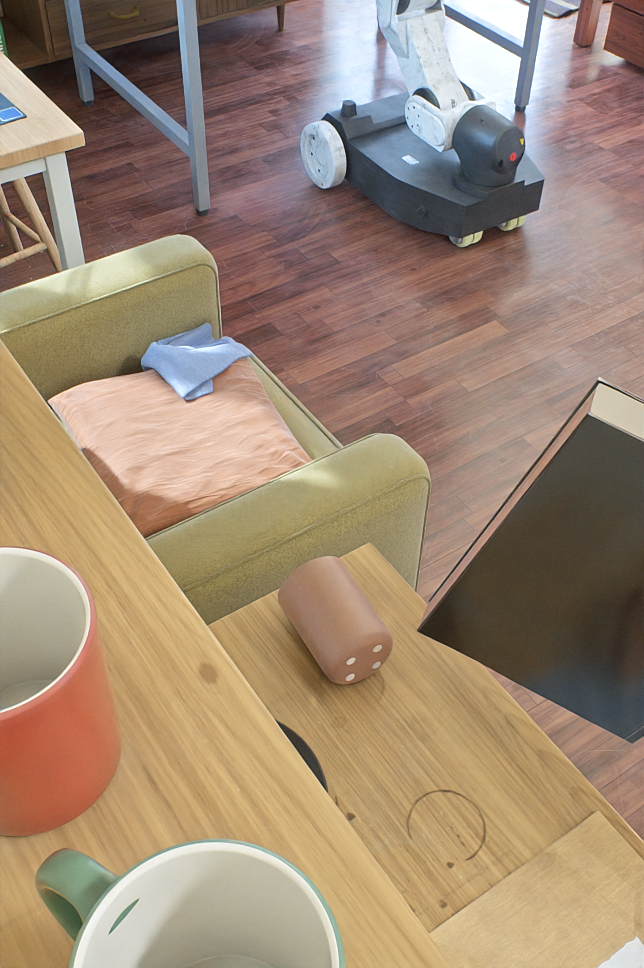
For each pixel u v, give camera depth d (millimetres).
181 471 1665
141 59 3851
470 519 2275
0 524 534
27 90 2043
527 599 532
